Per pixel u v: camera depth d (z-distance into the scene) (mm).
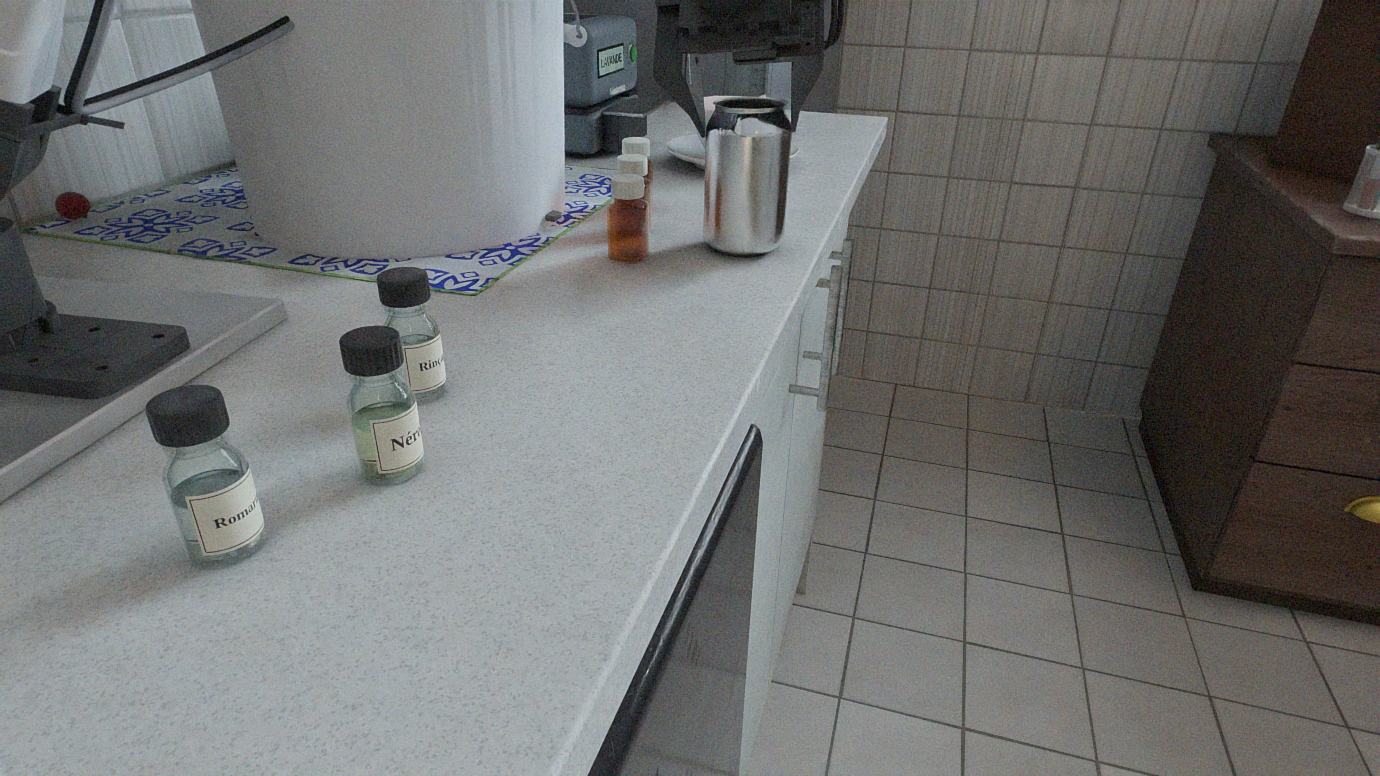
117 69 767
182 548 345
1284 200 1464
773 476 928
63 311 519
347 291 594
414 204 633
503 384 475
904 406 2321
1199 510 1680
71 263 632
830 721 1379
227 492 322
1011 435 2195
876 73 2084
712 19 560
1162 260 2085
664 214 773
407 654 296
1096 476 2031
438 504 374
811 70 572
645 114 947
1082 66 1950
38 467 384
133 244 670
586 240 703
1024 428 2227
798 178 899
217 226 714
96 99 473
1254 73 1863
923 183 2168
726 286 616
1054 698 1431
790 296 600
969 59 2011
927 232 2221
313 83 585
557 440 423
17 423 402
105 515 363
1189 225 2033
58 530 354
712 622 472
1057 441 2171
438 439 422
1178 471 1838
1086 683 1463
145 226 710
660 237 714
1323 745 1359
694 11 565
